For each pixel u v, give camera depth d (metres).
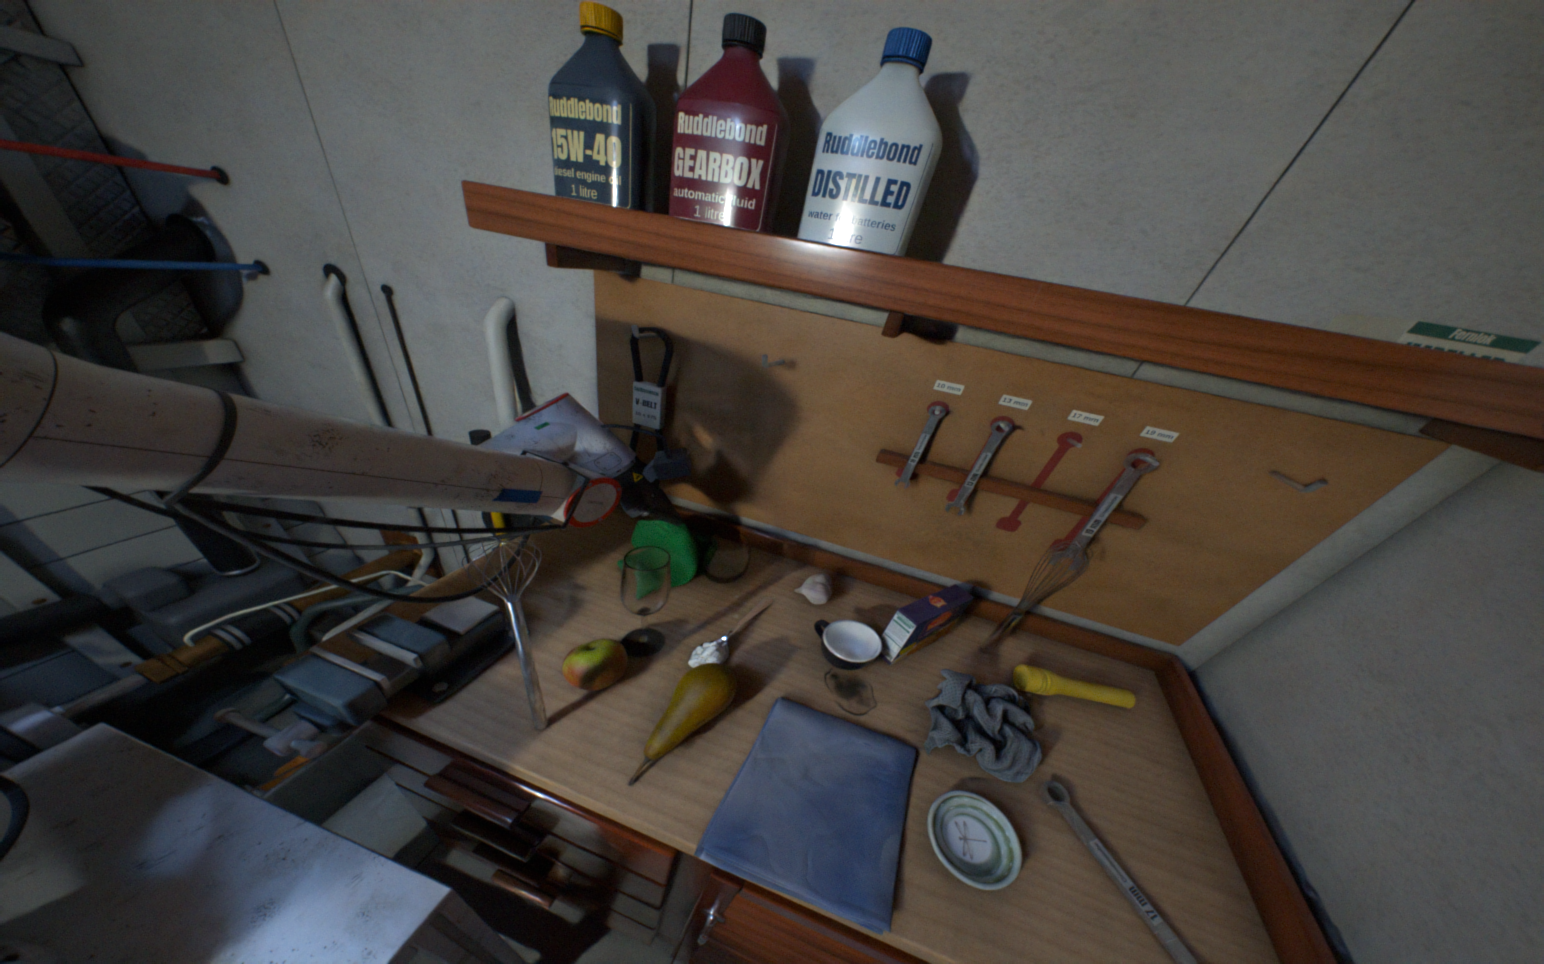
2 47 0.722
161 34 0.713
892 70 0.410
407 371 0.964
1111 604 0.737
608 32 0.460
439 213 0.736
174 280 0.928
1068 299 0.391
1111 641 0.772
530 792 0.530
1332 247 0.454
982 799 0.520
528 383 0.879
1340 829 0.493
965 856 0.477
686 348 0.718
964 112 0.482
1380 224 0.436
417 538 1.280
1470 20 0.363
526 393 0.894
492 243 0.737
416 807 0.824
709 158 0.472
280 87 0.701
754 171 0.473
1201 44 0.410
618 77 0.466
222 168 0.820
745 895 0.489
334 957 0.356
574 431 0.599
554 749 0.513
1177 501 0.619
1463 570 0.494
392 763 0.674
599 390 0.817
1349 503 0.558
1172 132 0.445
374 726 0.581
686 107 0.455
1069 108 0.457
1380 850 0.456
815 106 0.517
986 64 0.458
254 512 0.280
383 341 0.936
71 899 0.361
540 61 0.576
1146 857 0.512
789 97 0.520
